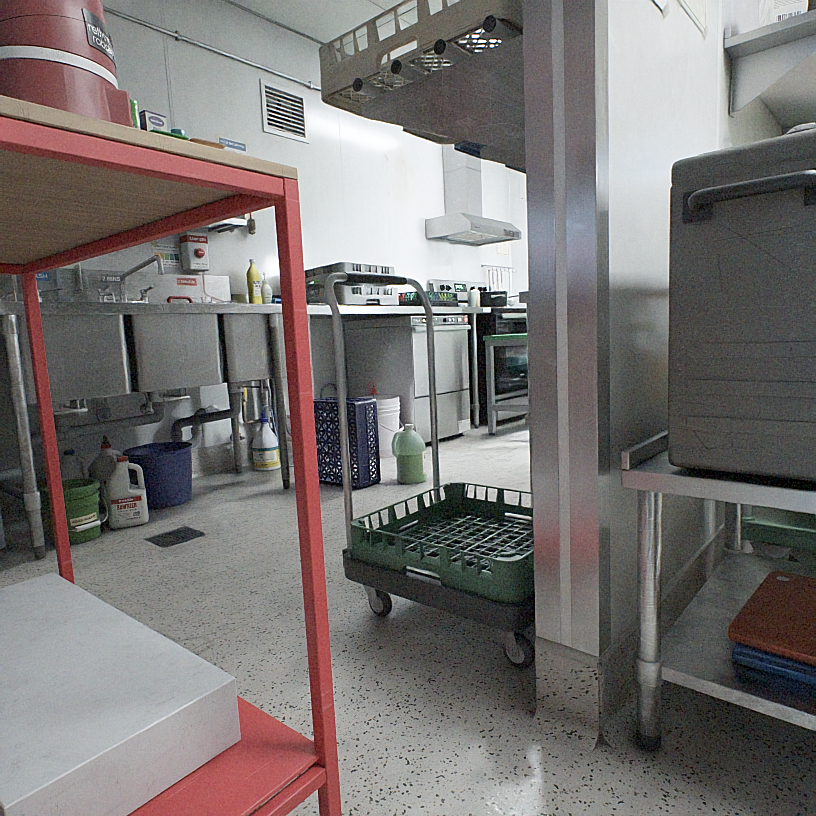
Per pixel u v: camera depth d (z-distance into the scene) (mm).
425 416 3737
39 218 871
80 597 1143
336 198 3936
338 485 2907
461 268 5050
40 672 882
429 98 1167
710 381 861
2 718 775
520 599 1226
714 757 978
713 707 1104
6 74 586
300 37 3650
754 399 829
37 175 660
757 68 1453
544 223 970
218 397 3336
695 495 877
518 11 1032
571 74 909
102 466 2699
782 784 915
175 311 2392
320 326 3883
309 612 795
